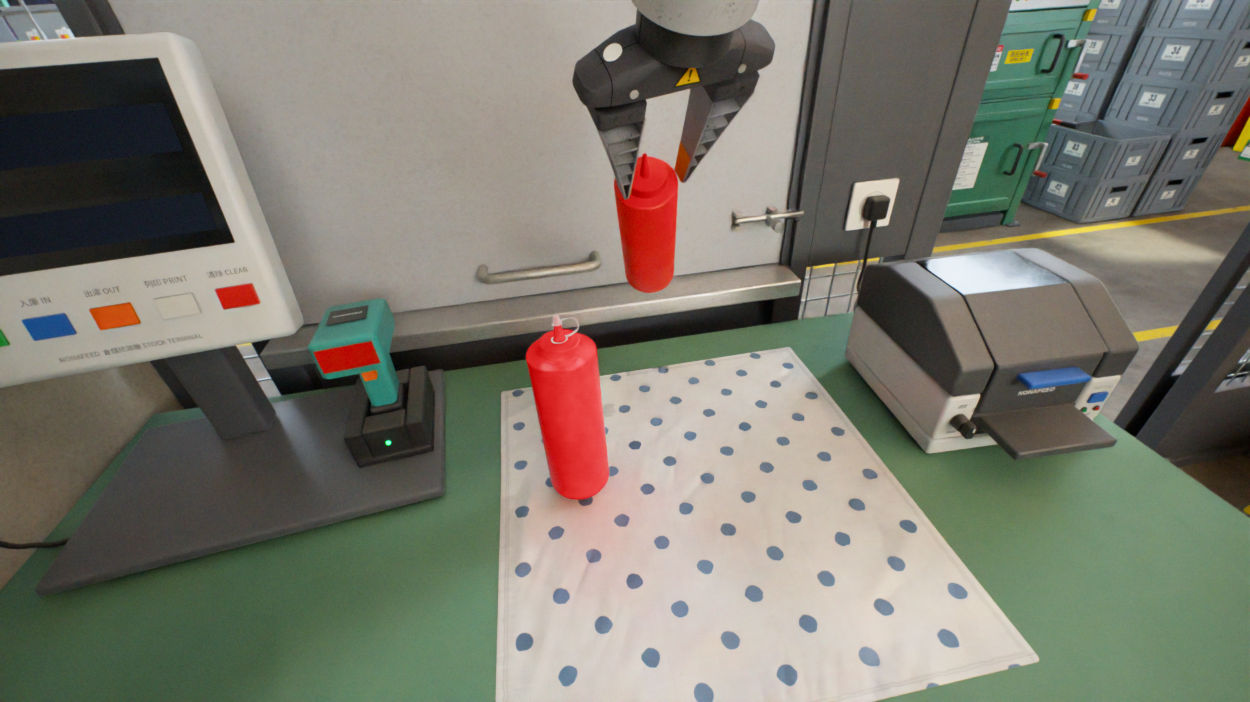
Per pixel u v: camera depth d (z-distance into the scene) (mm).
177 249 491
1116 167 3089
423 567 530
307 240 741
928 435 605
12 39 620
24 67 418
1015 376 552
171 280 499
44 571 550
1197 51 2890
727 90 343
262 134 657
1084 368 559
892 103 810
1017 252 652
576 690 428
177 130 459
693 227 839
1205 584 473
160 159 463
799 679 426
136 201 469
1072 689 410
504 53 655
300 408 720
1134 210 3309
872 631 454
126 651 475
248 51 607
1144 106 3177
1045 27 2628
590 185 770
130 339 509
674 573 509
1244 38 2762
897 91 801
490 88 674
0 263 460
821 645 447
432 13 619
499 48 651
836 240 934
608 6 647
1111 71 3318
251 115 644
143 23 577
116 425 753
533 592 500
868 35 747
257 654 466
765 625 463
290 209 713
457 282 819
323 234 740
